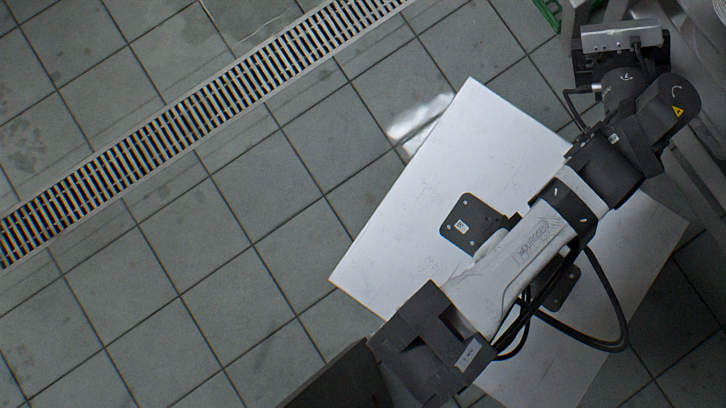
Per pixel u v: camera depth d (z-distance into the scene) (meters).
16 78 2.065
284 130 2.045
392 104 2.061
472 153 1.190
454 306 0.752
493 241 0.990
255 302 1.961
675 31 1.121
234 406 1.913
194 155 2.030
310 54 2.088
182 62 2.077
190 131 2.049
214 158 2.029
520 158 1.189
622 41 0.928
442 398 0.760
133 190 2.011
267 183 2.018
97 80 2.066
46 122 2.043
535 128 1.198
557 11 1.898
